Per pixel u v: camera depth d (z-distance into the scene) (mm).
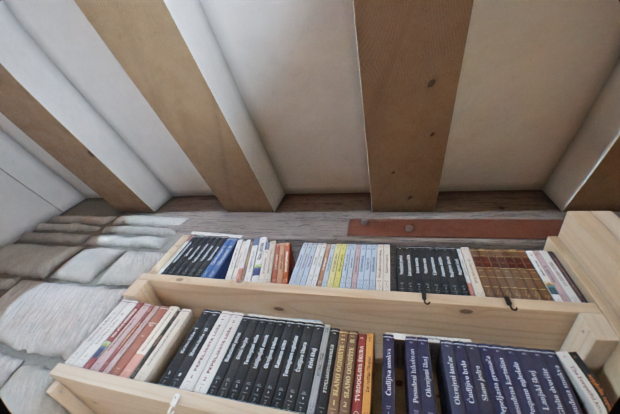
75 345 770
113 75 996
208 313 752
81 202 1696
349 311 748
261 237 1123
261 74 909
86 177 1276
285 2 735
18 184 1408
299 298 765
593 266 641
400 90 721
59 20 863
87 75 1013
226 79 889
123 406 644
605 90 761
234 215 1288
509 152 994
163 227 1290
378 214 1130
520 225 941
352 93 913
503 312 634
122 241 1216
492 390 503
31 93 926
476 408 484
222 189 1184
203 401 551
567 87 789
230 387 579
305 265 856
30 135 1098
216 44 837
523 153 988
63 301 925
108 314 861
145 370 638
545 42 711
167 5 647
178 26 682
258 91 961
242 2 751
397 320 726
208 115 883
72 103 1053
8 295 993
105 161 1180
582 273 665
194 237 1073
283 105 990
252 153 1059
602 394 466
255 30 803
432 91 709
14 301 957
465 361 553
